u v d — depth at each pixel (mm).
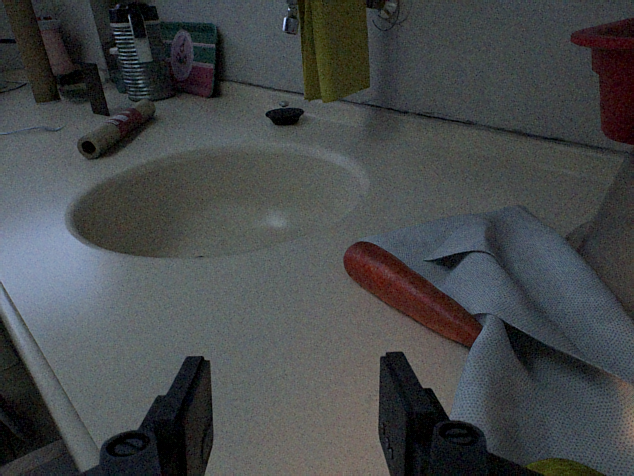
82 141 846
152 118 1114
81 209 689
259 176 913
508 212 540
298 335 401
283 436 312
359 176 746
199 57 1311
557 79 666
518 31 682
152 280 490
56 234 597
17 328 426
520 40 685
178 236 881
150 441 112
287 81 1105
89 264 526
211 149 893
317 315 423
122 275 502
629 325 346
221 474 290
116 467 103
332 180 834
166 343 401
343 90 804
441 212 592
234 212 928
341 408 330
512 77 712
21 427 1437
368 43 891
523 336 376
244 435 315
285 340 396
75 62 1811
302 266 498
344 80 800
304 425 319
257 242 887
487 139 754
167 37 1430
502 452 259
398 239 534
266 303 443
